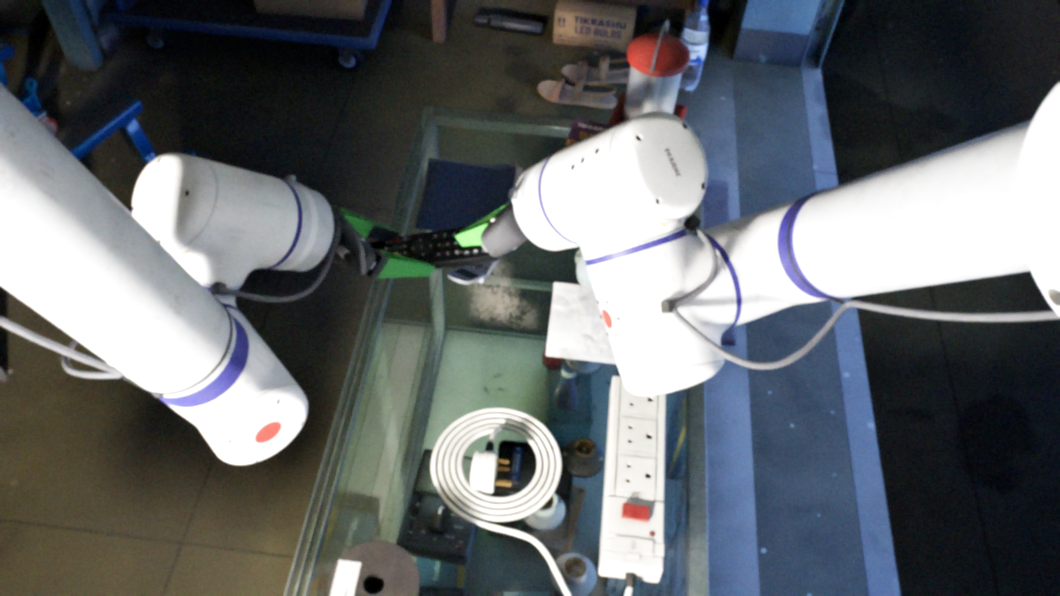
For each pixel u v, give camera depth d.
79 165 0.617
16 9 2.995
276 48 3.044
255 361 0.839
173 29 2.855
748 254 0.848
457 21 3.172
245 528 1.972
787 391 2.239
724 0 3.181
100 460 2.064
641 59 1.238
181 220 0.851
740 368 2.278
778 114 2.906
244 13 2.874
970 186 0.597
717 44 3.133
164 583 1.890
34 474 2.037
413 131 2.802
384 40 3.090
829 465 2.112
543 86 2.932
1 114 0.538
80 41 2.854
